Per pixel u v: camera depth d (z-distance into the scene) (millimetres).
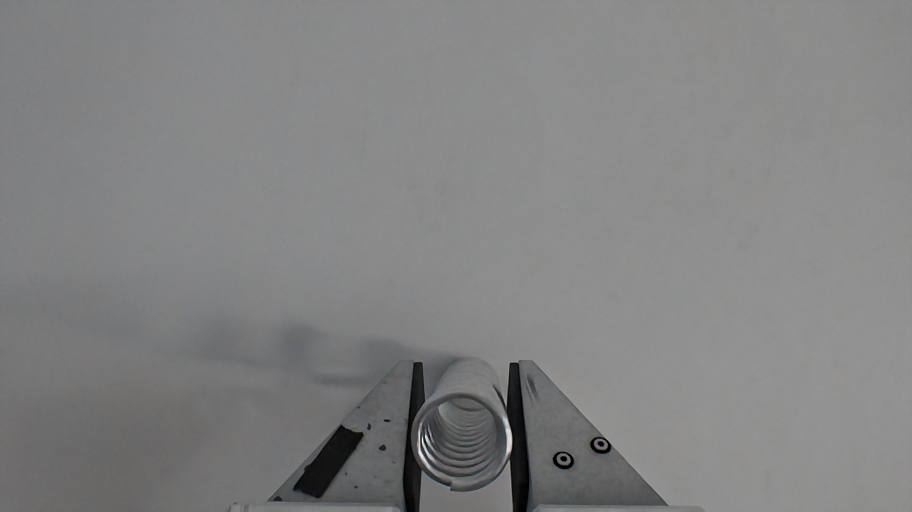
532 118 194
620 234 189
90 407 194
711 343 185
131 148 201
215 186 198
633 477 108
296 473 109
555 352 187
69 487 192
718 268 187
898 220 185
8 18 207
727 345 185
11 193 202
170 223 198
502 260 191
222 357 193
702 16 194
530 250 190
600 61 194
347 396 190
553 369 187
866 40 190
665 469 182
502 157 193
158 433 192
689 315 186
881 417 180
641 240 189
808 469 180
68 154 202
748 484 181
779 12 192
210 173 198
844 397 181
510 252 191
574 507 99
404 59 198
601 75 194
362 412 121
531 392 126
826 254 185
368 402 124
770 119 190
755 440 182
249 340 193
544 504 103
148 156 200
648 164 191
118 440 193
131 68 203
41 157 202
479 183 193
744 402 183
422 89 197
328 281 193
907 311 182
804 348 183
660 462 183
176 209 198
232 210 197
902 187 186
